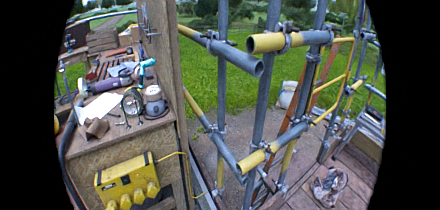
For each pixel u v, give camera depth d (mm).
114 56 1667
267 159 709
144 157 752
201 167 1334
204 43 727
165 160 874
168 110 818
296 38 523
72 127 647
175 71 724
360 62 1439
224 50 587
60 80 10030
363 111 1443
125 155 726
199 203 1131
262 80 614
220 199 1118
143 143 760
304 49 17005
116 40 1941
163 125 788
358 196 1253
